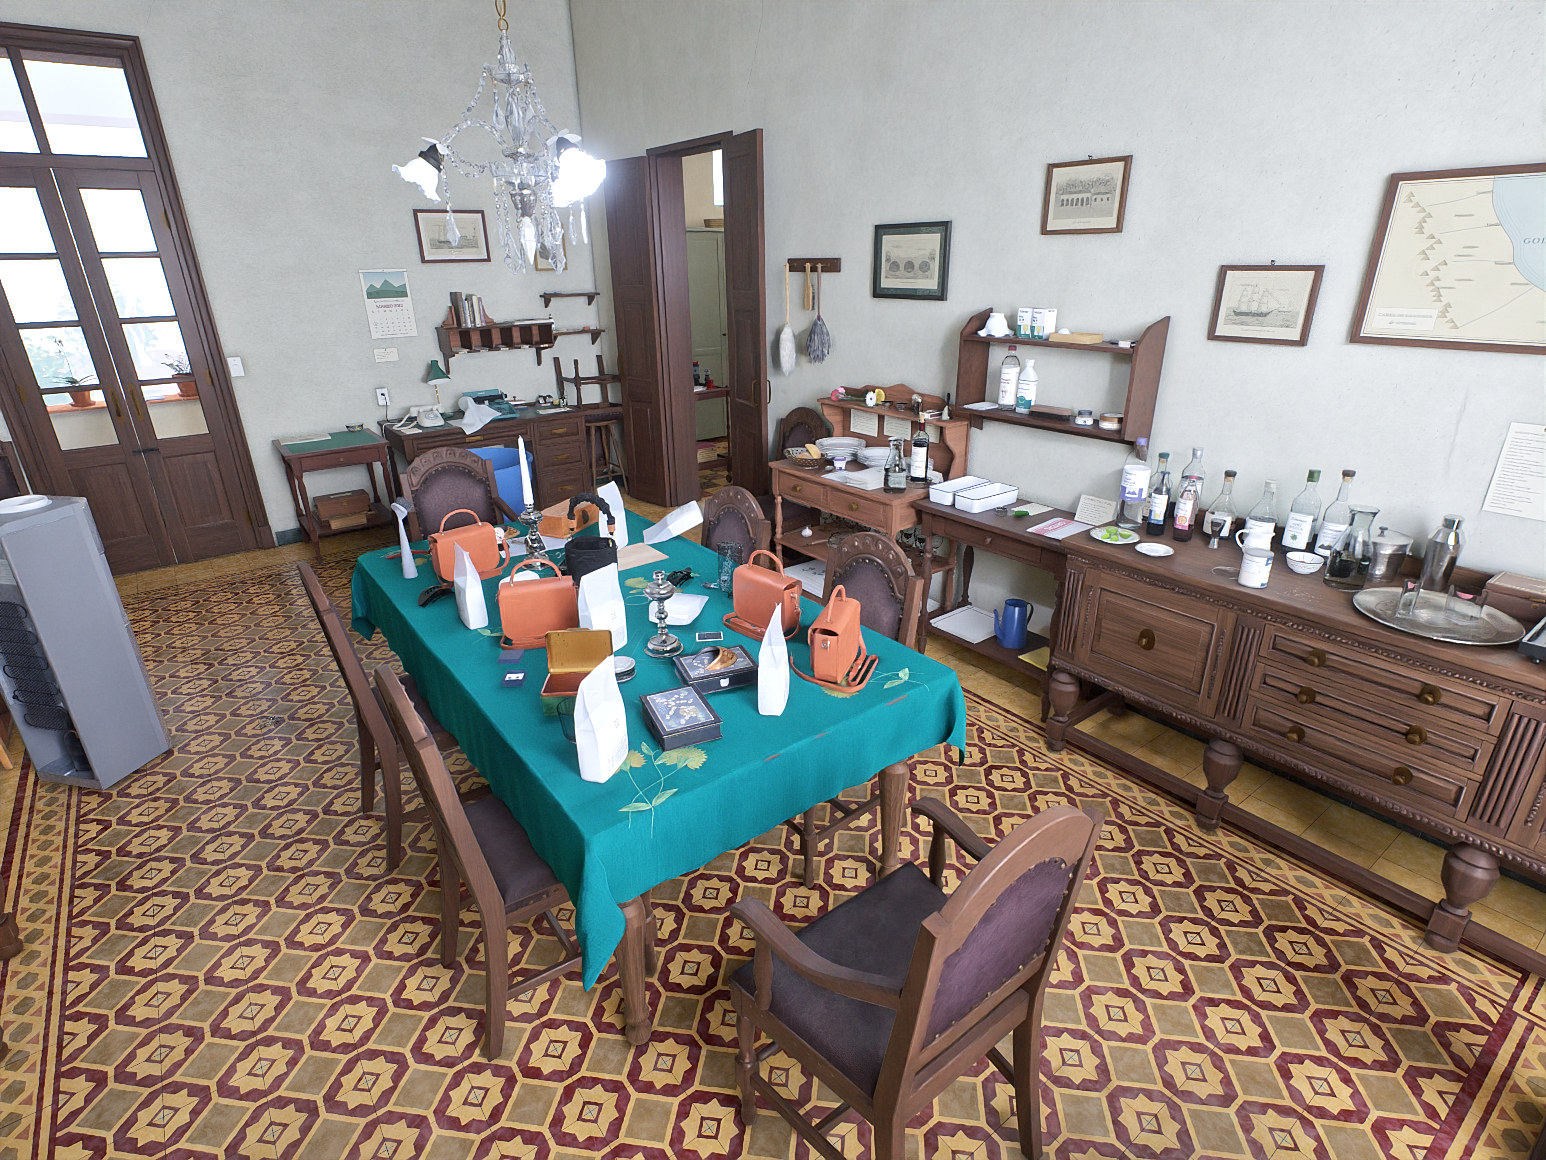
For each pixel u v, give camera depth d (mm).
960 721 2135
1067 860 1350
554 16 5545
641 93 5136
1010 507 3403
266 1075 1914
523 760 1812
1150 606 2618
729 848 1815
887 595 2448
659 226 5419
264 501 5359
